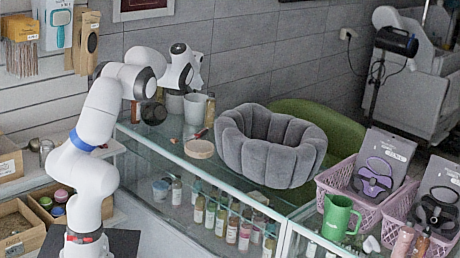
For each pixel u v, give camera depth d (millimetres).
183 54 1886
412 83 3878
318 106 3244
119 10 2136
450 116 4118
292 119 2049
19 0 1772
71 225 1509
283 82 3359
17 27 1642
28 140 2030
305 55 3444
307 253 1790
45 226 2022
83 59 1932
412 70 3531
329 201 1600
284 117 2064
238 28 2809
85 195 1429
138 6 2221
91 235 1517
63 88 2071
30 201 2071
